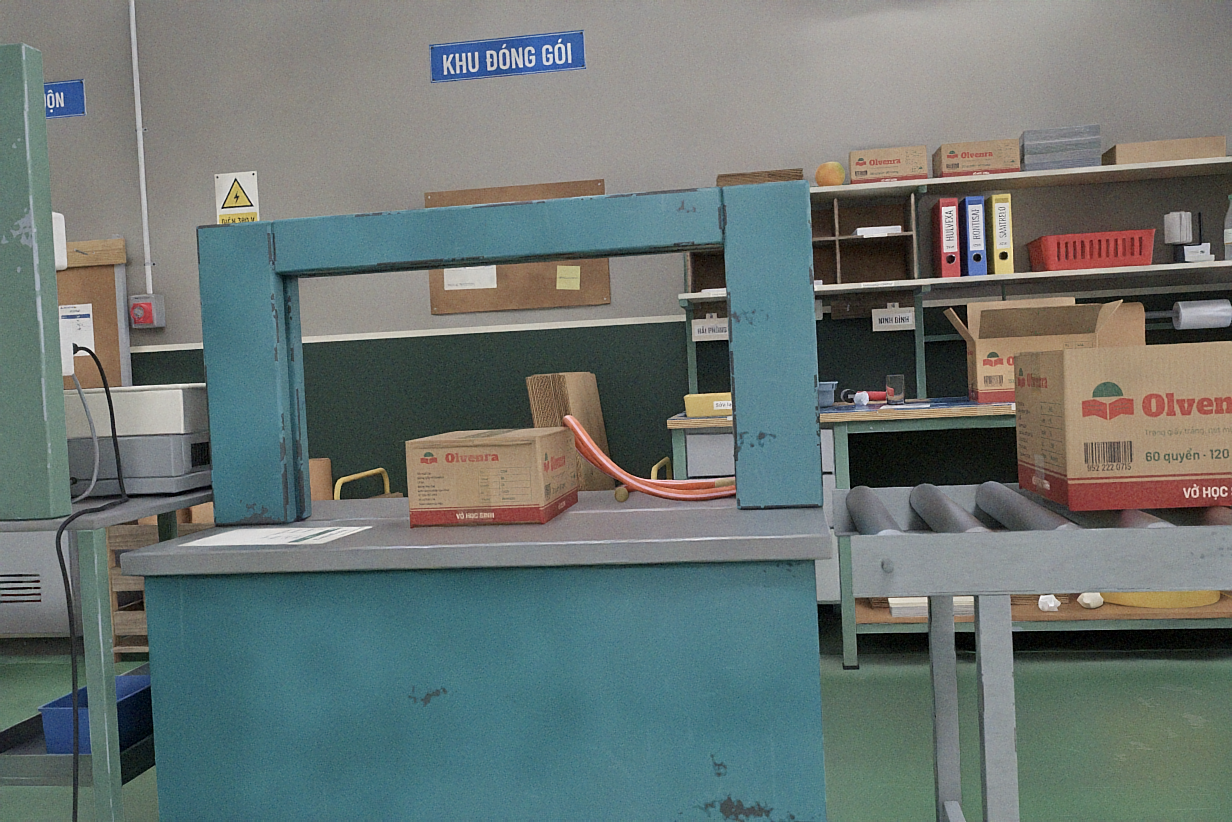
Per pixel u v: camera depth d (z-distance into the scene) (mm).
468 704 1394
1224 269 3857
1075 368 1380
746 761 1344
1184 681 3160
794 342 1534
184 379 4603
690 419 3473
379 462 4490
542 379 3706
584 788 1375
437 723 1401
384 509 1793
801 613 1327
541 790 1384
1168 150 3711
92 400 1692
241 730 1441
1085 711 2942
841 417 3403
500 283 4375
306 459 1728
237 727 1442
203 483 1725
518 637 1381
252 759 1441
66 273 4605
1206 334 4003
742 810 1347
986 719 1300
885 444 4187
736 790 1347
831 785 2516
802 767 1334
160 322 4567
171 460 1642
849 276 4129
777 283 1534
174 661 1452
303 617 1423
